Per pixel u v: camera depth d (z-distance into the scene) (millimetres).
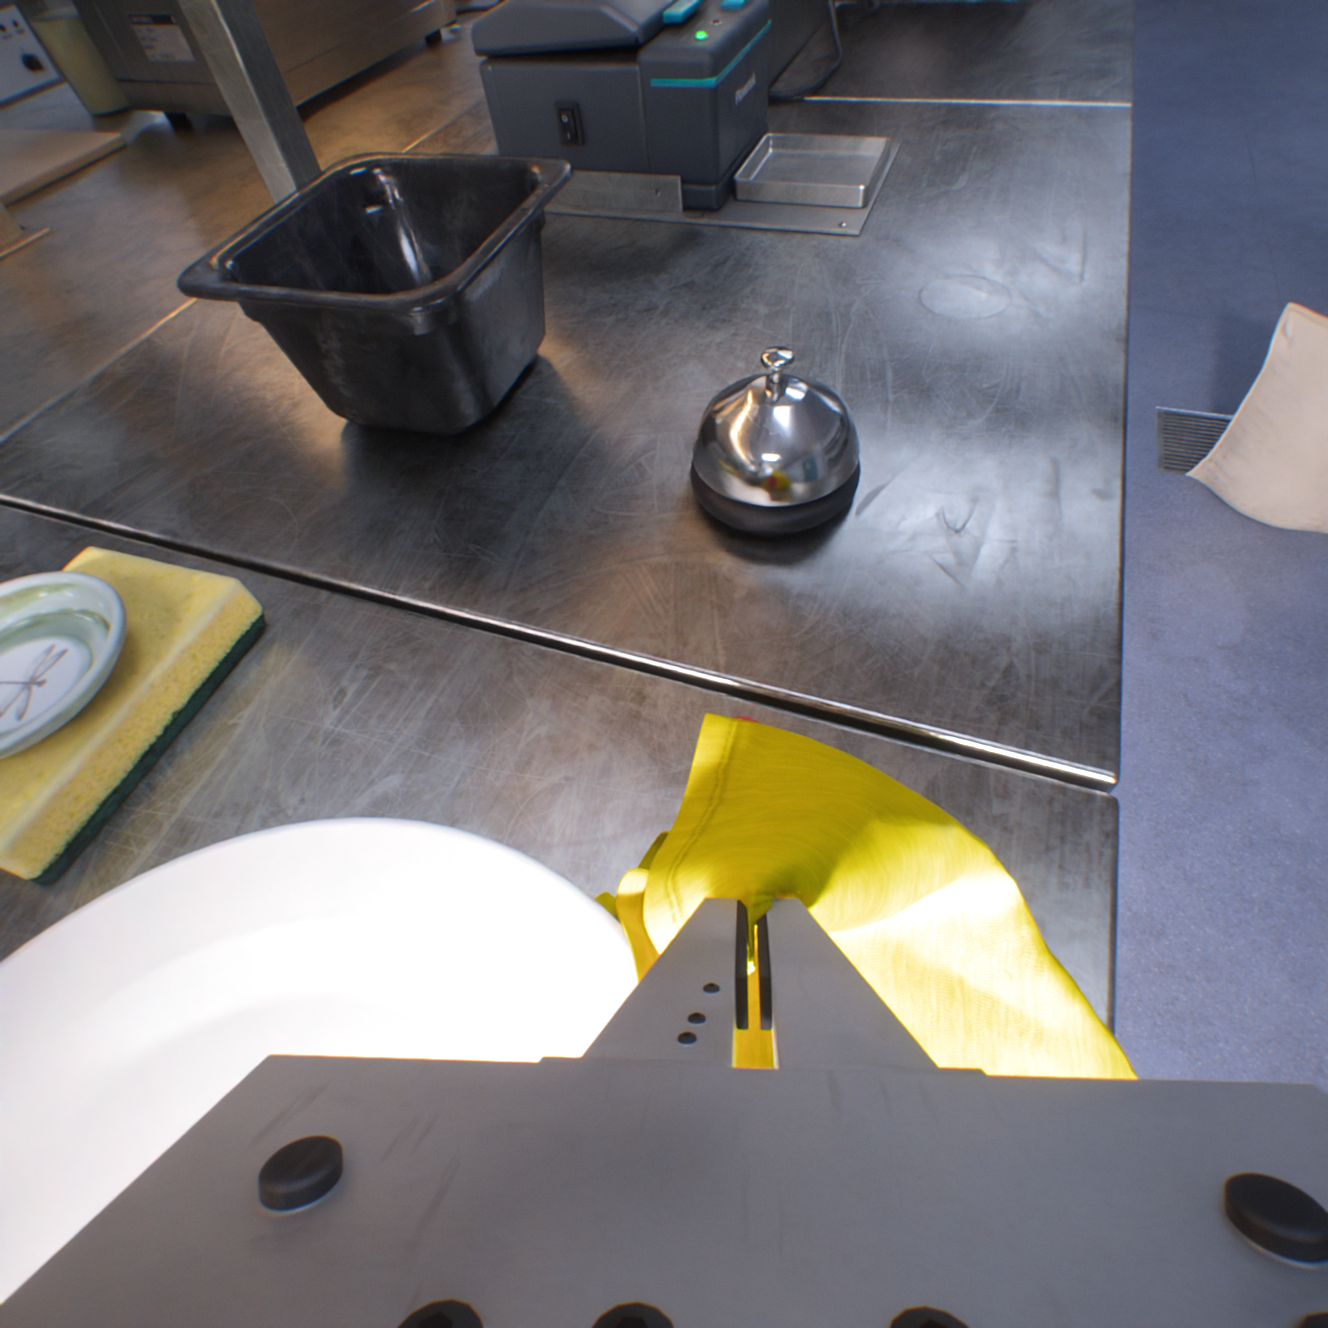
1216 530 1535
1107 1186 56
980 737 287
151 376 513
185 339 542
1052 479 372
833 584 342
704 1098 67
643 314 507
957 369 436
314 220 432
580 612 345
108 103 913
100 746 288
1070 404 407
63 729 289
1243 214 2336
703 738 228
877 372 441
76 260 649
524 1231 53
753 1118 64
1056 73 721
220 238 651
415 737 310
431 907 230
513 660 330
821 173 608
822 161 623
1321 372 1325
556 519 386
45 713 265
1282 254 2171
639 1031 100
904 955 237
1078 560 338
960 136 647
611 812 281
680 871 170
